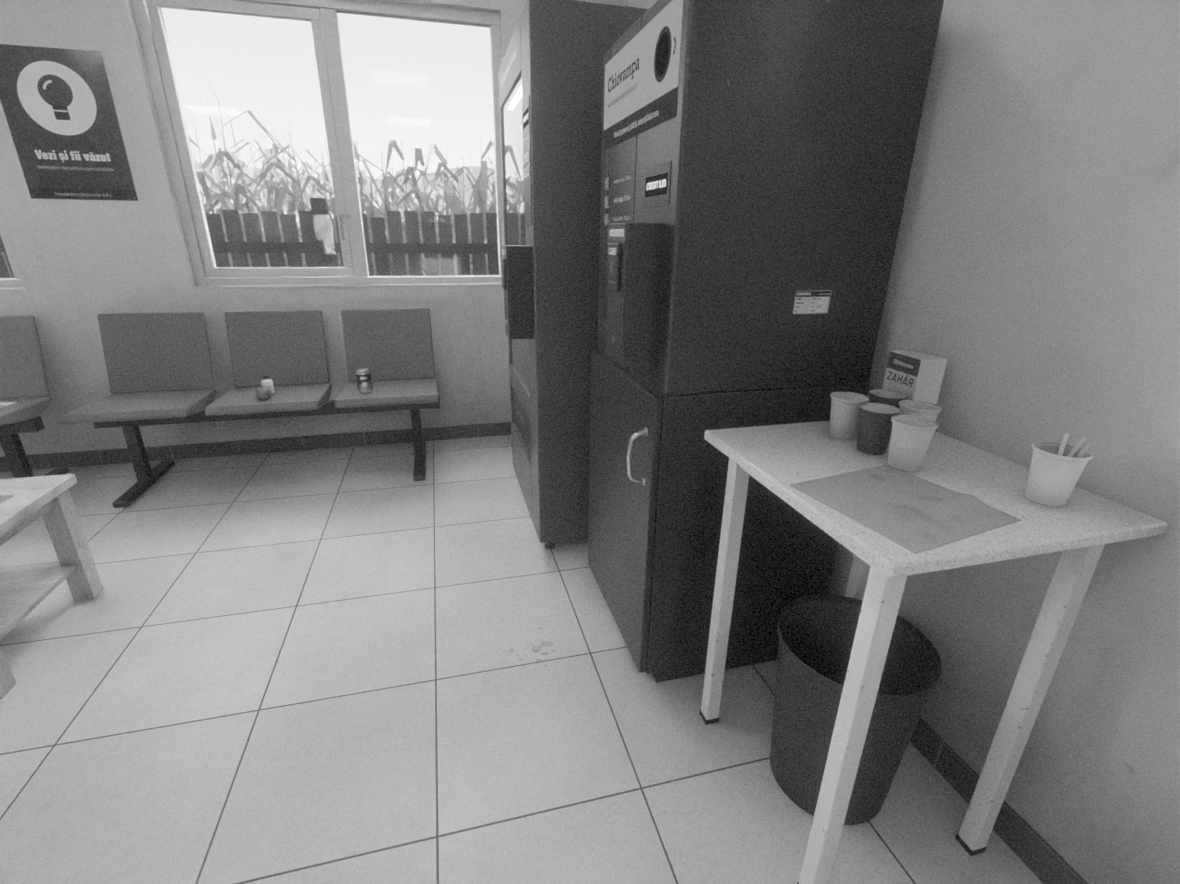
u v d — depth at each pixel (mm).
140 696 1494
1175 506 843
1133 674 914
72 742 1357
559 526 2160
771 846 1145
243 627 1760
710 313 1193
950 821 1198
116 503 2494
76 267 2644
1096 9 891
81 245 2619
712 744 1374
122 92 2468
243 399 2602
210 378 2785
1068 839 1035
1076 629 994
